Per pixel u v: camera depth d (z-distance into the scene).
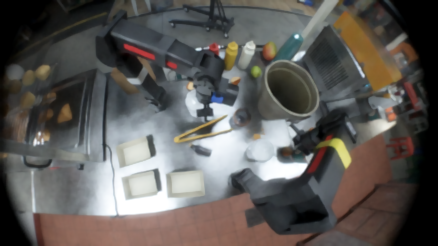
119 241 1.101
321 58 0.652
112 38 0.212
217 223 1.277
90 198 0.469
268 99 0.468
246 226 1.286
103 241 1.068
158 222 1.225
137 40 0.221
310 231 0.144
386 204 0.976
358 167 1.584
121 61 0.282
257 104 0.658
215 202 1.342
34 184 0.428
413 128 2.099
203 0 2.328
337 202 1.411
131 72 0.332
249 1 2.473
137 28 0.224
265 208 0.187
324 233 1.151
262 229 1.283
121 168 0.528
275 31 2.206
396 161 1.700
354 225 1.009
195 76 0.281
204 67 0.271
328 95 0.667
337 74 0.577
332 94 0.638
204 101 0.413
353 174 1.545
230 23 1.930
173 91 0.651
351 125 0.236
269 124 0.645
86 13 2.093
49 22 2.013
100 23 1.983
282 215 0.177
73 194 0.460
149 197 0.507
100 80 0.569
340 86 0.576
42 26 1.946
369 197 1.317
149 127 0.591
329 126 0.266
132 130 0.580
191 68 0.265
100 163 0.521
